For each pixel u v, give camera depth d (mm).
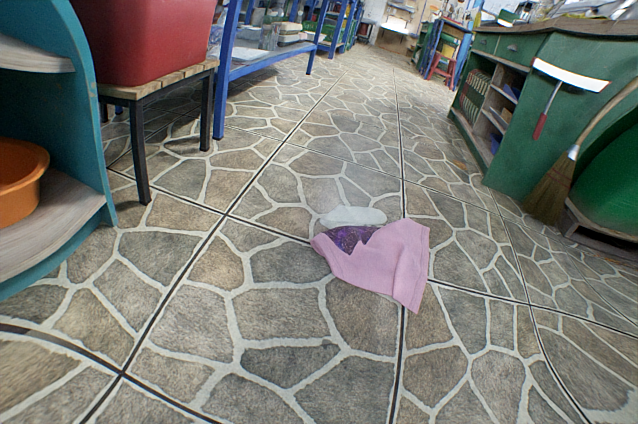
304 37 1685
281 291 552
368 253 631
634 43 721
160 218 618
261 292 539
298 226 709
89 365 317
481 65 1655
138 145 532
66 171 495
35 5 289
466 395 416
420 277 645
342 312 543
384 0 5279
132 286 461
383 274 637
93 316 376
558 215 998
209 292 508
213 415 325
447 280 669
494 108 1352
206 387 362
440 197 986
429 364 475
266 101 1341
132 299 439
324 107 1440
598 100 808
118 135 853
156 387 329
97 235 517
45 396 288
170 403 317
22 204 365
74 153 450
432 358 487
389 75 2786
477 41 1493
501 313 604
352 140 1184
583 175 1057
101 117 888
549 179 940
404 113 1719
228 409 342
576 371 489
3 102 412
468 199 1031
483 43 1375
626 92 742
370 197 880
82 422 276
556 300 673
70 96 365
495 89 1288
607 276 852
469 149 1525
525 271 760
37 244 351
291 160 947
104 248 500
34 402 285
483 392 421
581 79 752
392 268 656
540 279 742
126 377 322
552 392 439
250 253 609
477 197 1066
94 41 414
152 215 618
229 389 372
